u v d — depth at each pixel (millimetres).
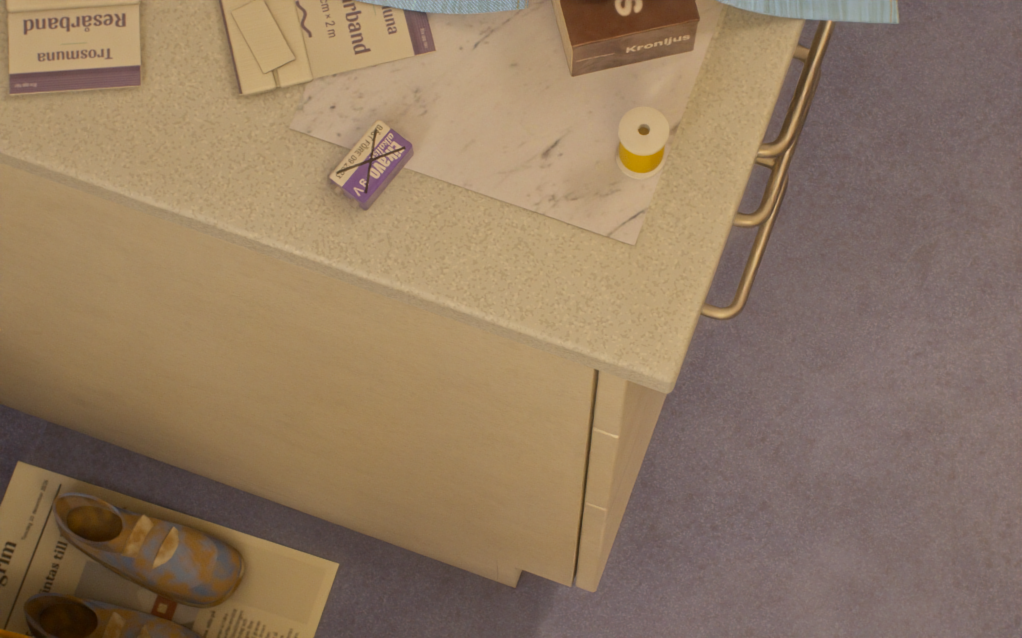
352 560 2143
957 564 2140
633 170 1384
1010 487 2160
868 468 2165
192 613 2129
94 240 1520
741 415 2180
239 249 1421
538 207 1388
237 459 2028
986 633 2122
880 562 2141
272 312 1530
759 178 2244
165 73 1415
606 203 1389
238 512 2156
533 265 1380
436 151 1399
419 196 1392
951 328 2202
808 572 2139
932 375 2190
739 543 2146
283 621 2126
